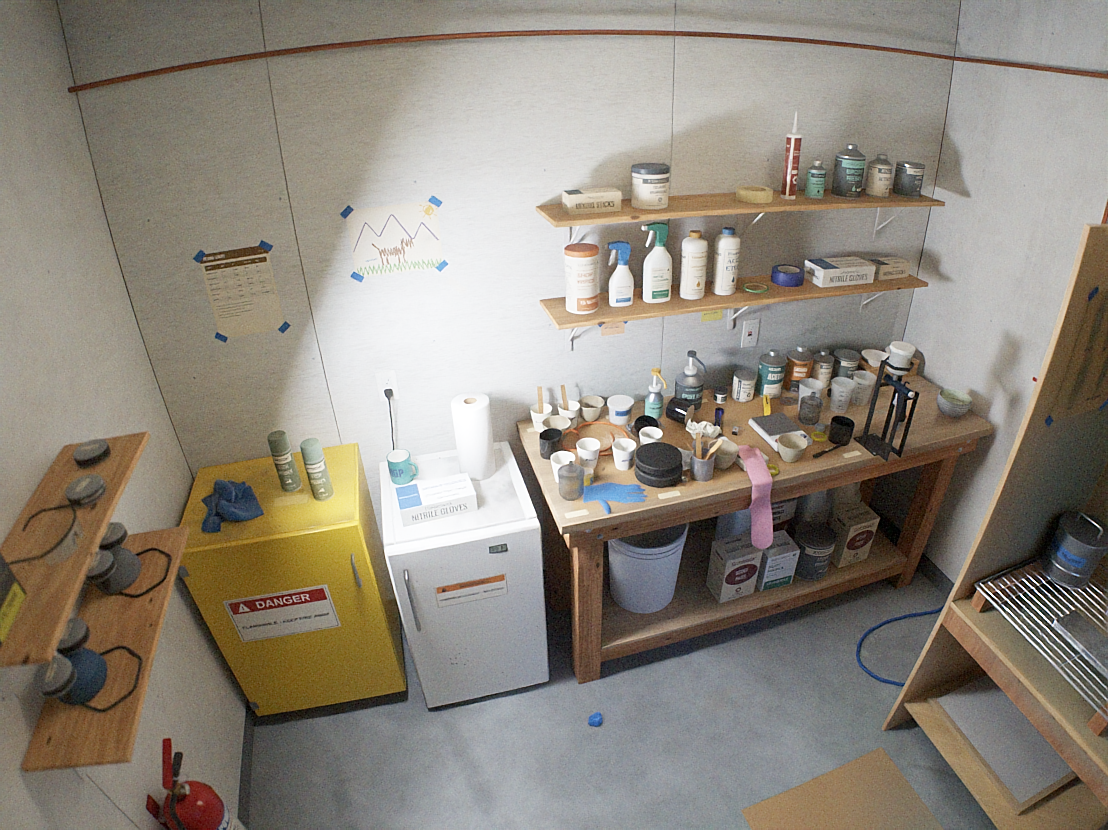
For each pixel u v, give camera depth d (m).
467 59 1.706
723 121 1.997
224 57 1.518
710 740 2.133
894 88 2.084
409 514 1.917
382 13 1.581
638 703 2.286
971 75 2.022
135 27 1.404
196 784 1.322
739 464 2.050
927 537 2.566
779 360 2.375
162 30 1.431
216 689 1.909
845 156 2.002
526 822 1.893
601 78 1.831
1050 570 1.653
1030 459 1.481
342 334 2.015
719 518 2.697
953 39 2.036
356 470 2.062
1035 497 1.587
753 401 2.425
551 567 2.557
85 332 1.446
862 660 2.383
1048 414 1.409
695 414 2.353
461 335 2.133
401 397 2.185
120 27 1.391
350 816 1.896
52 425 1.233
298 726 2.195
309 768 2.045
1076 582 1.594
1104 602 1.638
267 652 1.989
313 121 1.675
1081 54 1.581
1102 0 1.470
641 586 2.332
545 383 2.315
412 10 1.598
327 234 1.846
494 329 2.155
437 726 2.215
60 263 1.337
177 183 1.643
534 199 1.969
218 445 2.078
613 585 2.440
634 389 2.435
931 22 1.983
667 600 2.429
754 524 2.085
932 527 2.674
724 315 2.379
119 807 1.136
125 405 1.643
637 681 2.373
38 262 1.232
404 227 1.901
